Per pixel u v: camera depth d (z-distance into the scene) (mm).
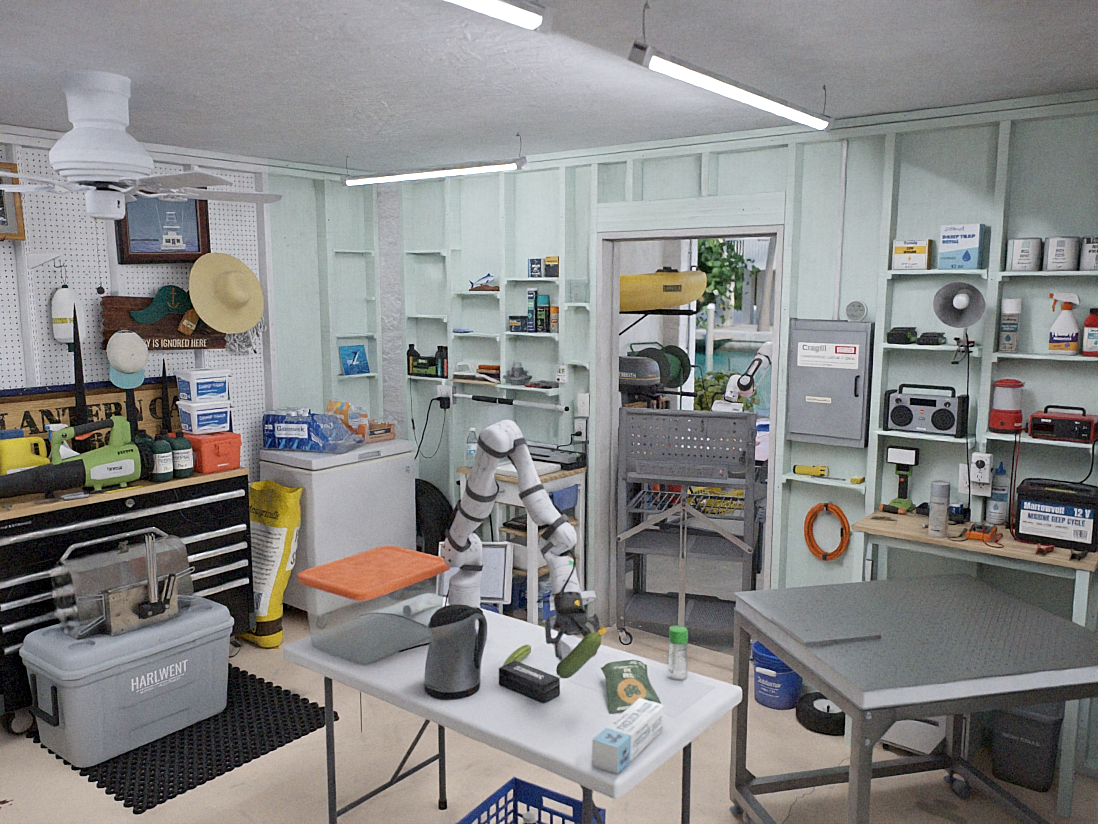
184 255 4467
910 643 2608
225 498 4214
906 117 3502
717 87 2422
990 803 3201
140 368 4148
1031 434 3280
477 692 2401
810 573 4059
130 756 3489
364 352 5550
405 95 3205
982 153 3433
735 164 4057
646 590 5386
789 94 3191
